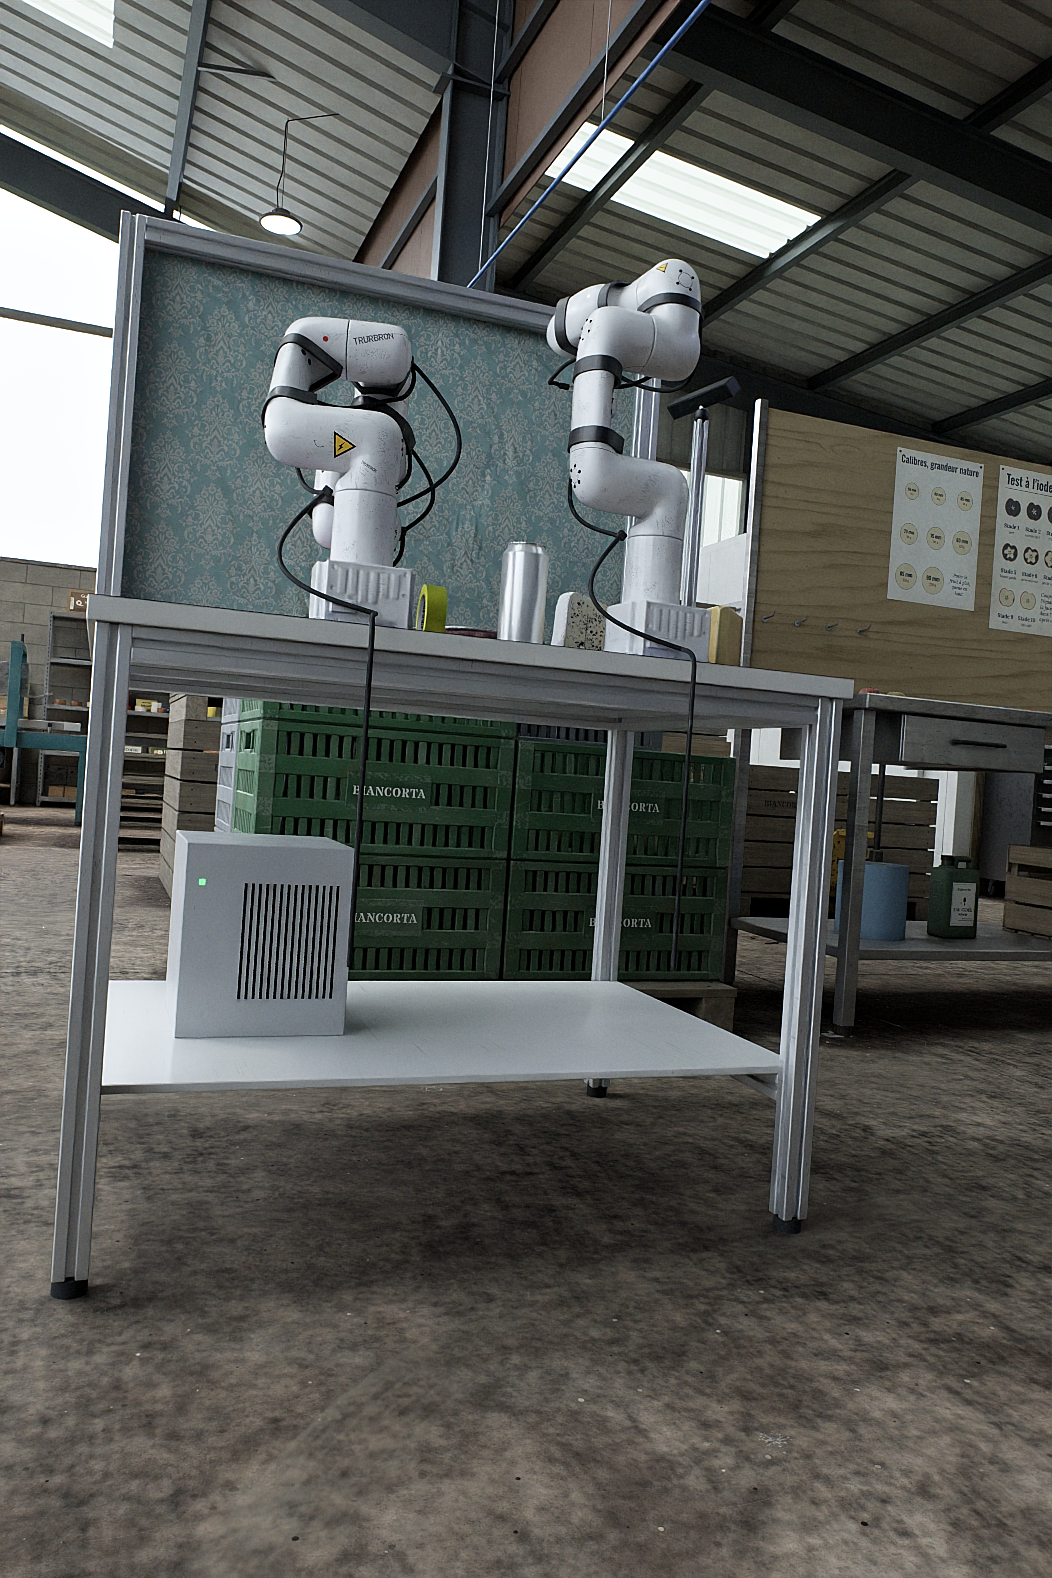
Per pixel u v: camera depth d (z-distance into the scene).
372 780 2.631
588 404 1.552
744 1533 0.975
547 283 13.516
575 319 1.722
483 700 2.175
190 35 8.961
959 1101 2.444
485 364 2.210
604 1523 0.976
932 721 3.060
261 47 9.202
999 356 13.497
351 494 1.444
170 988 1.711
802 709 1.636
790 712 1.619
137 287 1.949
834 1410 1.180
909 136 9.075
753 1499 1.023
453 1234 1.561
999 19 8.292
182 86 9.658
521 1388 1.181
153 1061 1.465
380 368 1.577
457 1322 1.313
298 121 9.985
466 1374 1.201
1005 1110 2.397
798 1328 1.356
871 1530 0.991
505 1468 1.043
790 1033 1.662
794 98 8.690
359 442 1.442
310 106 9.715
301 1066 1.490
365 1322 1.298
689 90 9.593
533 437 2.248
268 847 1.628
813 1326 1.363
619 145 10.565
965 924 3.437
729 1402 1.182
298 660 1.384
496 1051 1.642
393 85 9.103
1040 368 13.632
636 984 2.850
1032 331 12.774
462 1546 0.934
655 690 1.545
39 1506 0.948
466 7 7.731
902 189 10.189
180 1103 2.058
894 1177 1.922
